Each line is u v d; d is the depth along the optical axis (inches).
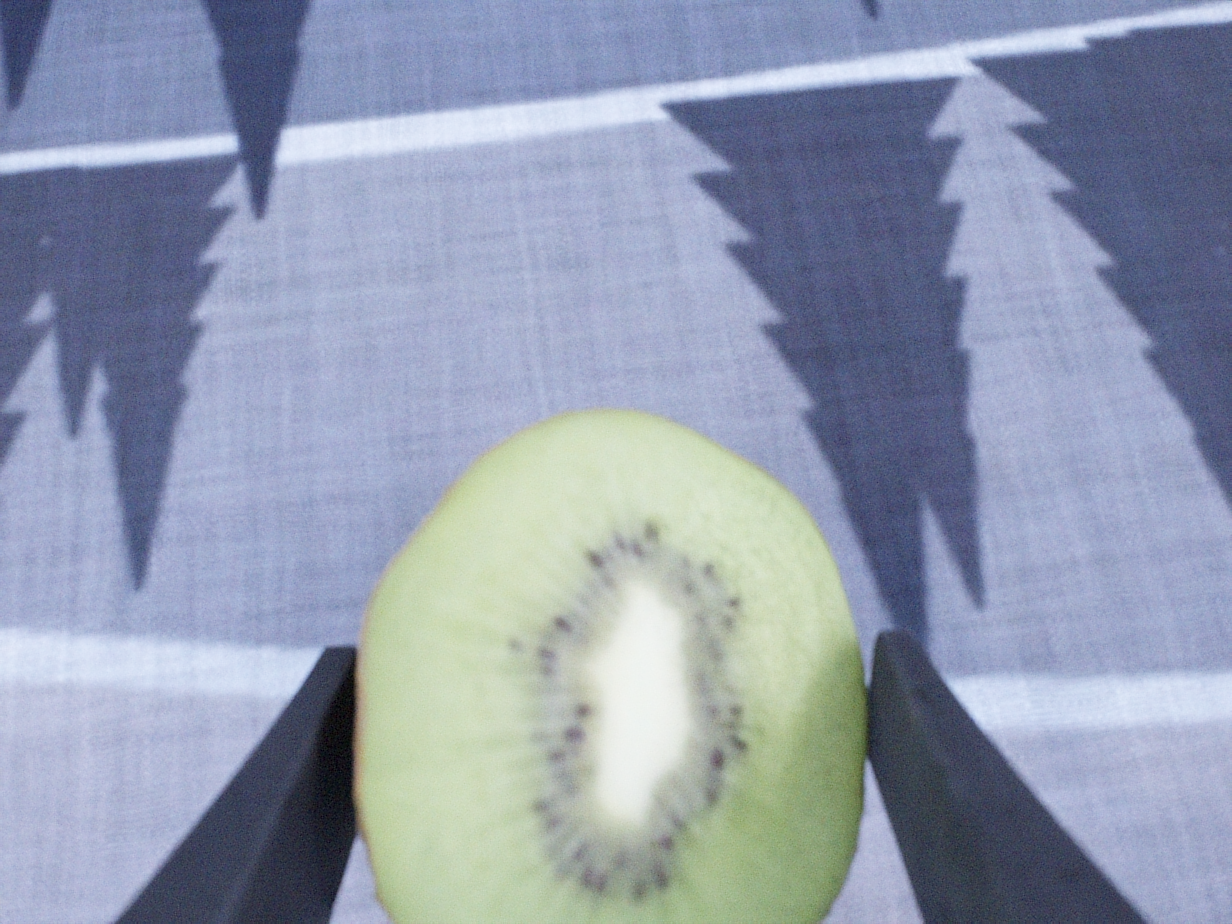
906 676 3.28
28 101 5.64
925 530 4.89
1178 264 5.43
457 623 3.13
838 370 5.17
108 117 5.61
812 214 5.49
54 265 5.29
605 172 5.55
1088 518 4.93
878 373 5.17
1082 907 2.33
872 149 5.64
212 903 2.45
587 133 5.64
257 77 5.72
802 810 3.41
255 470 4.92
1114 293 5.36
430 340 5.18
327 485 4.91
